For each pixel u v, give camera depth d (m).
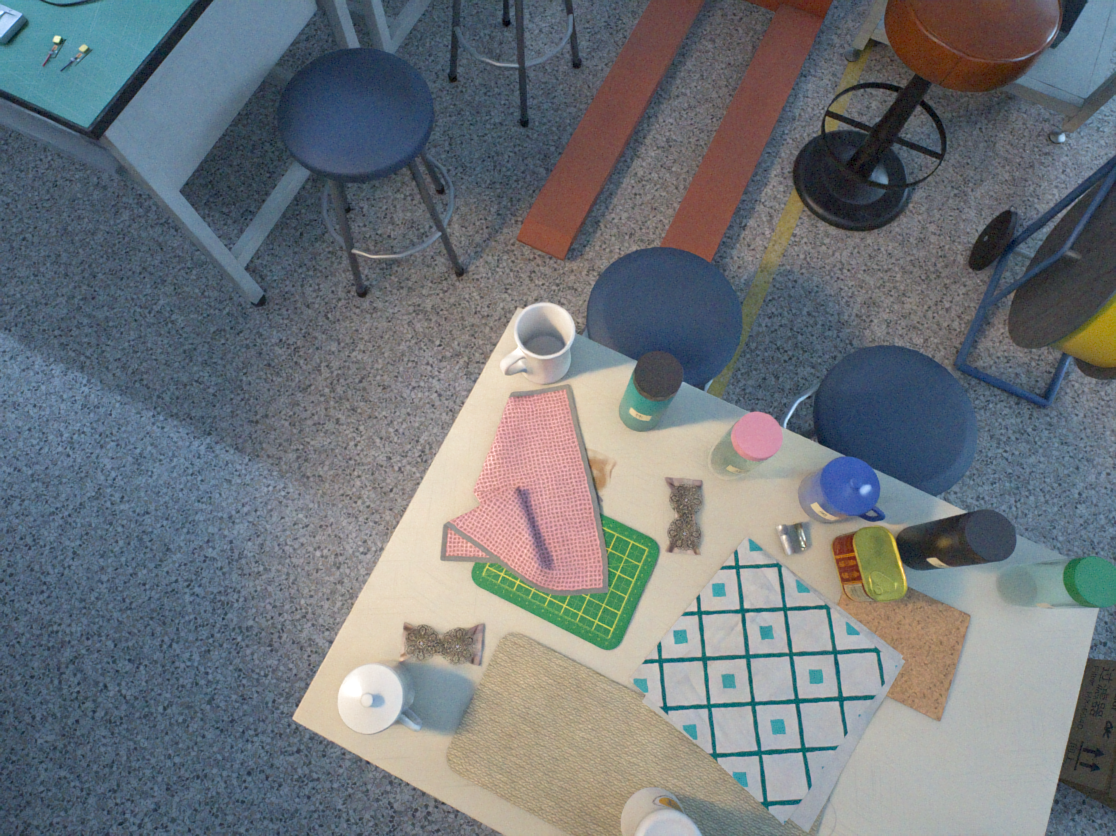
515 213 2.001
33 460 1.756
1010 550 0.835
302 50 2.153
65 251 1.930
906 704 0.941
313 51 2.153
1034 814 0.908
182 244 1.945
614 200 2.022
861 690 0.943
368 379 1.842
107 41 1.188
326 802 1.547
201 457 1.769
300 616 1.662
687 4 2.136
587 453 1.037
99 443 1.773
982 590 0.992
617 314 1.422
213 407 1.809
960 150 2.105
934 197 2.053
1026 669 0.962
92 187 1.992
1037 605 0.928
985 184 2.072
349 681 0.845
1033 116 2.151
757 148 1.986
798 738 0.926
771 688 0.944
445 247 1.809
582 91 2.133
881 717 0.939
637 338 1.408
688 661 0.951
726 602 0.975
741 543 1.000
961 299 1.956
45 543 1.696
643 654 0.956
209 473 1.758
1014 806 0.911
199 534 1.713
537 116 2.101
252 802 1.543
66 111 1.144
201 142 1.487
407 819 1.542
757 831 0.891
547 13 2.219
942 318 1.937
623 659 0.953
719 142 1.988
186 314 1.883
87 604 1.657
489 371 1.071
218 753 1.571
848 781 0.915
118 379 1.824
